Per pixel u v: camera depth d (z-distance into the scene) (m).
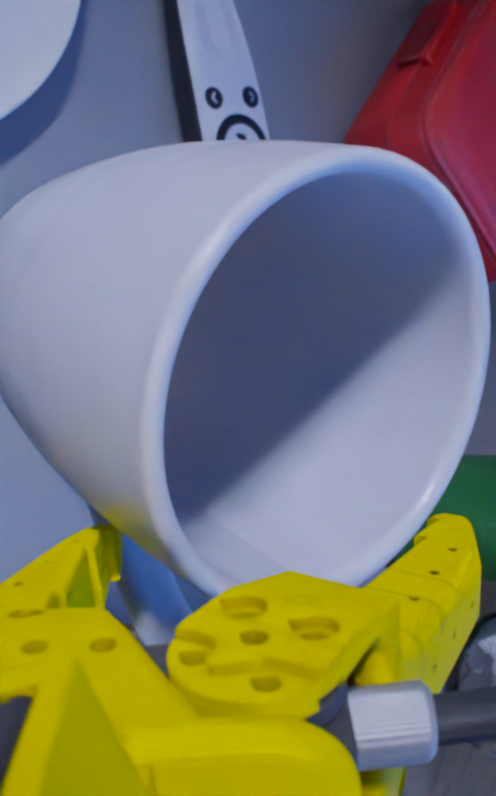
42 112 0.378
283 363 0.210
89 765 0.061
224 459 0.202
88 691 0.067
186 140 0.426
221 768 0.076
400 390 0.185
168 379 0.121
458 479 0.479
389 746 0.096
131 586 0.196
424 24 0.540
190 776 0.076
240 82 0.434
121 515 0.139
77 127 0.391
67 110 0.387
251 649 0.090
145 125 0.418
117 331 0.127
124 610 0.396
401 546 0.168
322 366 0.202
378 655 0.103
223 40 0.428
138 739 0.077
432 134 0.468
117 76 0.407
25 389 0.155
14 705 0.062
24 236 0.167
